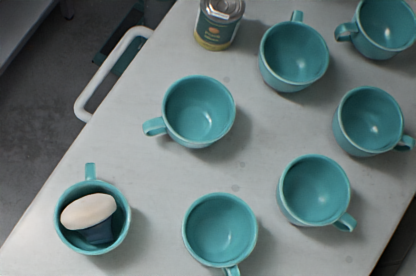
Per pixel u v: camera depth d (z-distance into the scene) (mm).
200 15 891
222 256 933
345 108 939
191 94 940
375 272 1232
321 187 938
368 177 955
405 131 959
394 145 872
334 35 927
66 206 916
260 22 978
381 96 888
